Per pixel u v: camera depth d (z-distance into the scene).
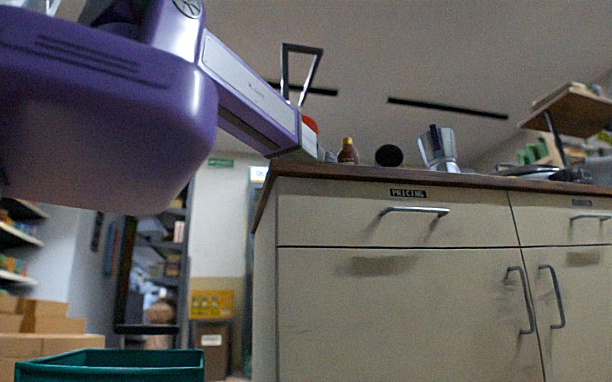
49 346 1.593
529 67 2.722
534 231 0.779
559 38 2.383
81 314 3.729
